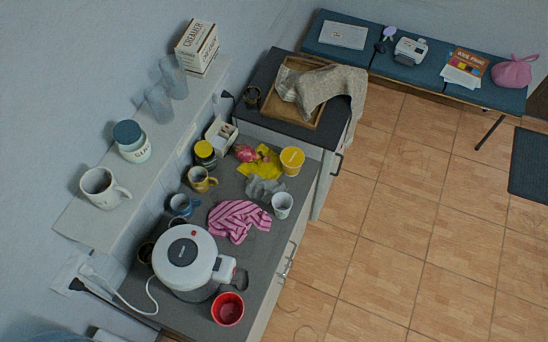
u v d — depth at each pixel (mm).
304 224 2134
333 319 2199
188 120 1166
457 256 2360
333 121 1798
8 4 701
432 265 2336
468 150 2716
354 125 2018
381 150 2726
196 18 1329
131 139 1005
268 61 1983
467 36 2532
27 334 1072
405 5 2532
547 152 2694
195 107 1189
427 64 2491
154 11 1101
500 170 2637
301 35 2750
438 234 2428
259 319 1617
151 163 1097
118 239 1000
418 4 2492
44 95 845
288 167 1588
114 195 991
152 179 1072
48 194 961
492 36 2465
